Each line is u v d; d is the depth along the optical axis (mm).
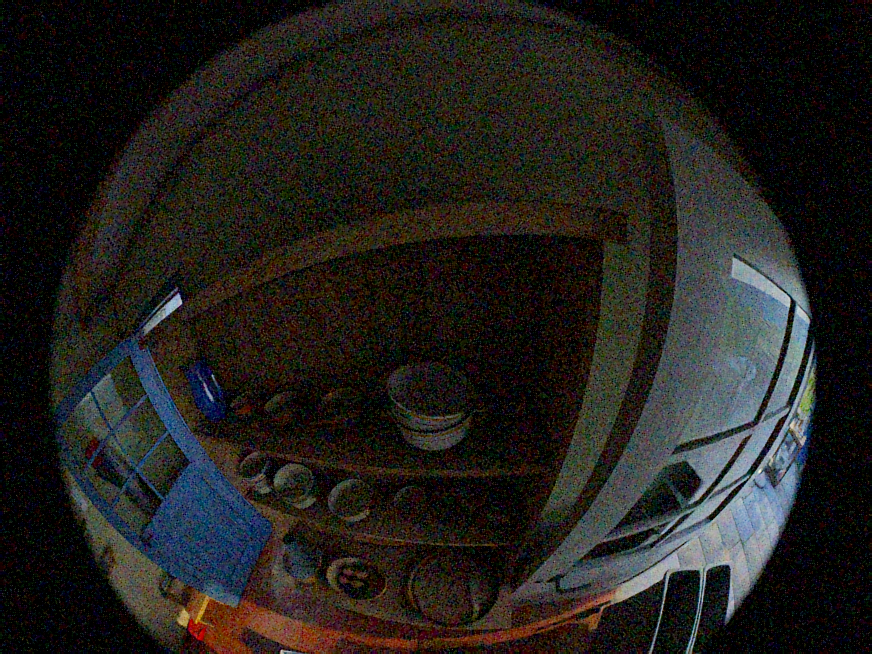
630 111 135
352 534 885
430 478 679
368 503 608
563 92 166
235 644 517
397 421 397
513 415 453
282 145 272
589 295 202
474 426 444
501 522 559
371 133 271
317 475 781
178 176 249
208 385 499
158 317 842
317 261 192
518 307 398
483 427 438
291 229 377
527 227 157
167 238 365
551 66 128
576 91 155
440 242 359
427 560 796
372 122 257
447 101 225
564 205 141
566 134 225
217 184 301
